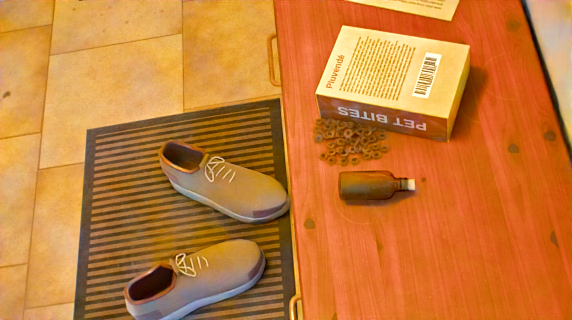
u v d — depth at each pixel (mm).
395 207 1158
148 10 2095
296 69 1314
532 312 1050
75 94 1984
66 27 2107
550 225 1109
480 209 1137
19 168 1892
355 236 1144
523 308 1055
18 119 1970
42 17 2139
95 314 1663
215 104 1906
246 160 1804
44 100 1990
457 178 1168
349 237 1144
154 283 1616
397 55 1222
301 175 1209
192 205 1764
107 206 1795
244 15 2038
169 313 1597
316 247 1144
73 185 1845
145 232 1746
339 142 1221
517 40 1279
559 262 1080
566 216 1113
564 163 1155
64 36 2092
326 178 1200
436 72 1195
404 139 1215
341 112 1226
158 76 1975
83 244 1754
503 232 1114
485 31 1298
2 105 2001
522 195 1139
